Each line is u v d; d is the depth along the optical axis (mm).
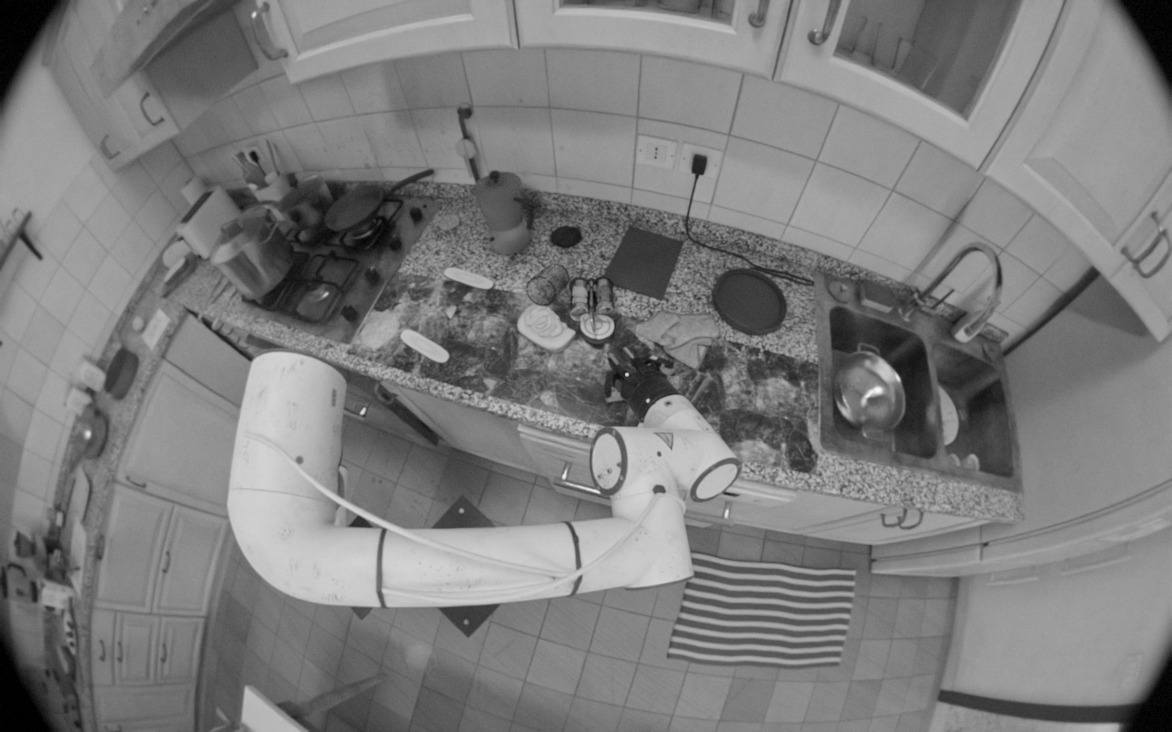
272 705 534
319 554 260
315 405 315
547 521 1493
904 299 863
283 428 281
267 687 1040
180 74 412
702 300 861
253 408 276
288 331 854
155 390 885
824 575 1326
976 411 838
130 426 763
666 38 312
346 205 992
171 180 989
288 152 975
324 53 365
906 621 1177
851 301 861
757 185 778
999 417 731
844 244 824
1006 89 175
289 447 278
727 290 855
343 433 1663
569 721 1114
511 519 1497
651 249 928
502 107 764
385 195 960
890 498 639
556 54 622
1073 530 388
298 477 275
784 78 310
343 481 612
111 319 848
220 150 971
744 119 648
